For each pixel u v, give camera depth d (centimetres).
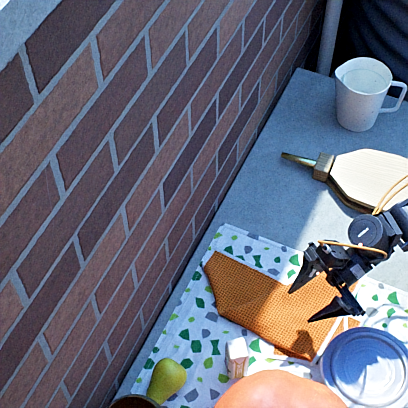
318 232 162.7
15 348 93.4
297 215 165.3
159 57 103.8
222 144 151.9
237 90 148.0
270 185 170.2
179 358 145.9
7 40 65.5
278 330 147.0
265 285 154.8
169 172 126.1
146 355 146.4
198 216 154.3
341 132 179.2
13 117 73.8
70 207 93.8
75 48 80.6
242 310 148.9
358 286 154.2
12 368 94.6
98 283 113.0
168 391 137.7
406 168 167.6
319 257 136.2
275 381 122.9
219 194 164.6
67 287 102.1
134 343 143.1
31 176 81.5
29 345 97.1
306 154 175.4
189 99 122.4
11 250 83.2
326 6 185.1
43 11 69.3
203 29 116.7
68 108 83.9
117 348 133.9
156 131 113.2
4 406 96.5
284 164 173.7
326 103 184.7
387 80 172.6
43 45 74.3
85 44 82.4
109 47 88.2
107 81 90.9
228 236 162.2
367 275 156.3
